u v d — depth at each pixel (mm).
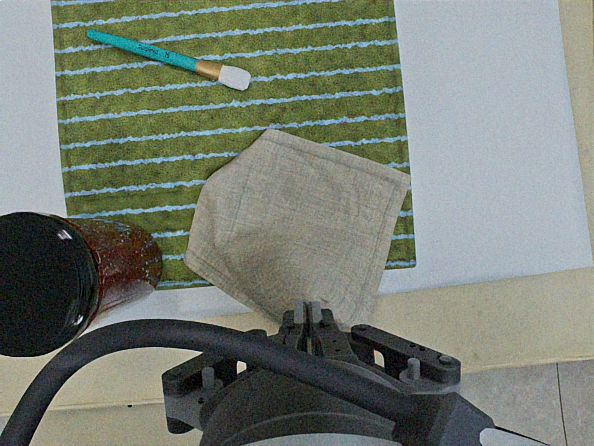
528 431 1081
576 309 396
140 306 391
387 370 195
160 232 388
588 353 402
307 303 262
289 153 386
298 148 388
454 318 395
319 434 80
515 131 395
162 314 391
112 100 389
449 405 75
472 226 394
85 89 389
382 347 196
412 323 395
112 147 388
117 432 569
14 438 93
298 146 388
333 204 388
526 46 397
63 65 389
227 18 391
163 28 390
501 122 395
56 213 391
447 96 395
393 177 388
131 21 390
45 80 393
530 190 395
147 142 389
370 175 388
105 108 389
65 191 387
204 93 390
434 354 183
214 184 373
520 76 396
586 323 396
